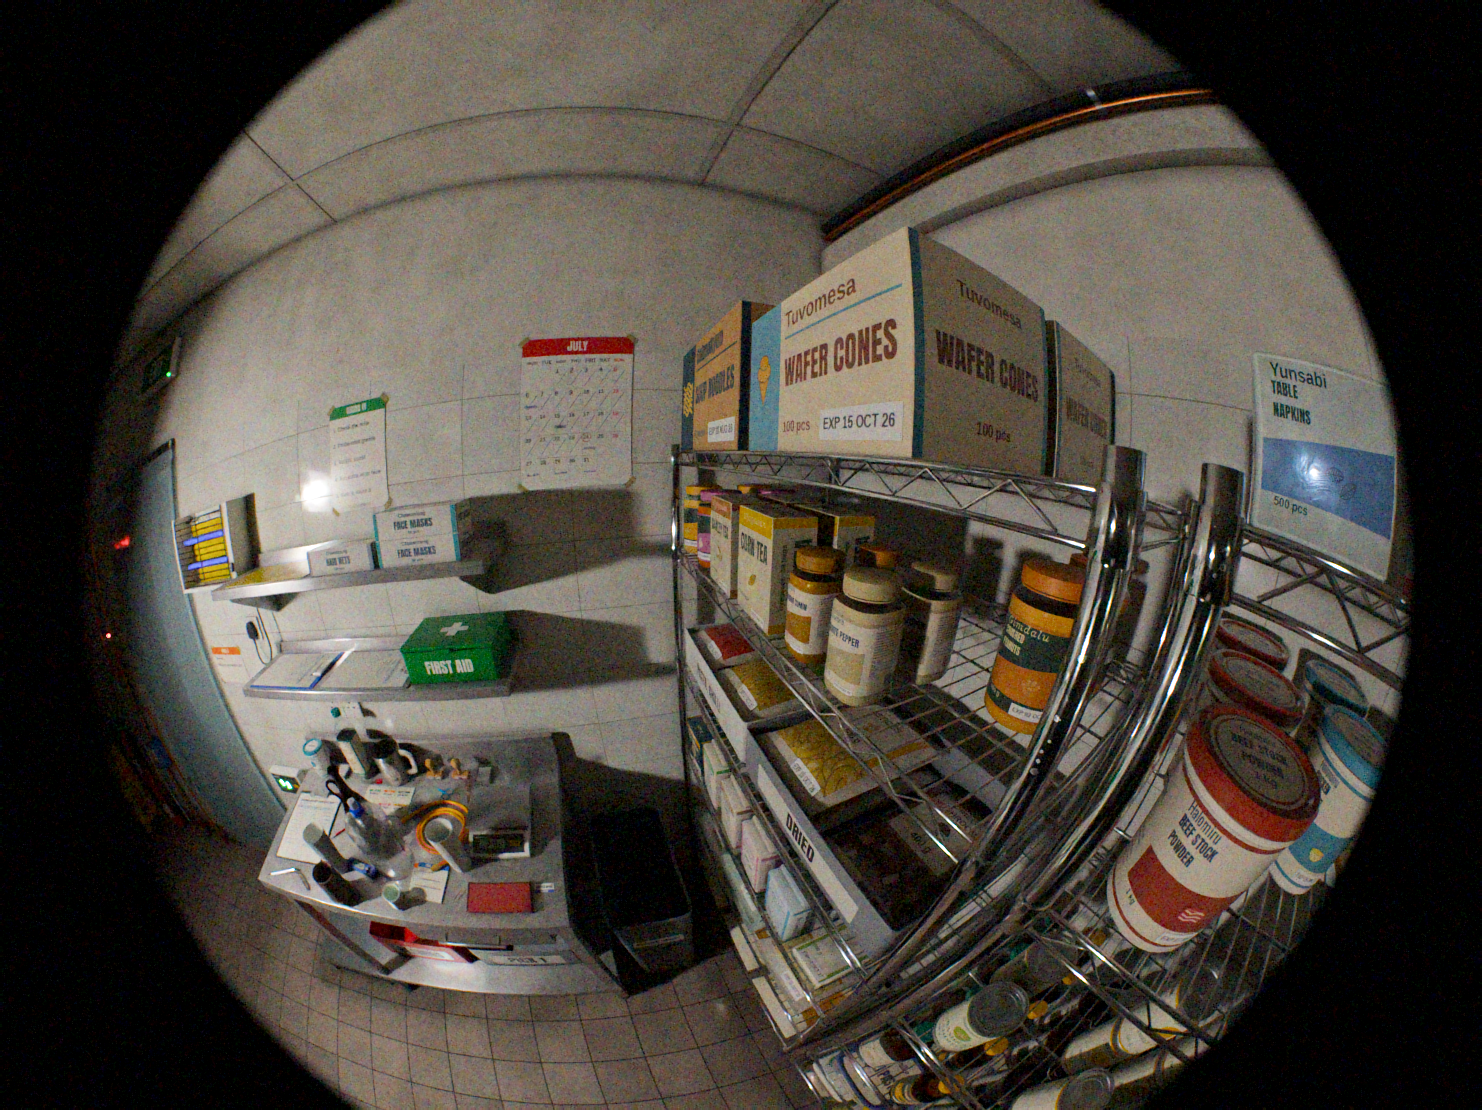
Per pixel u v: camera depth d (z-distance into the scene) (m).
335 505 0.687
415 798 0.785
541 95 0.319
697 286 0.926
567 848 1.267
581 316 0.843
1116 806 0.114
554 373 0.863
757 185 0.816
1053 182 0.321
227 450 0.411
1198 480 0.297
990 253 0.543
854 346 0.315
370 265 0.519
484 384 0.800
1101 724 0.468
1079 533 0.521
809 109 0.463
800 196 0.865
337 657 0.726
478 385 0.794
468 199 0.578
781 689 0.788
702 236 0.877
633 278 0.857
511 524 0.929
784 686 0.796
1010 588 0.673
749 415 0.593
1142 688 0.349
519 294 0.758
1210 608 0.083
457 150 0.393
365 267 0.513
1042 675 0.297
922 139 0.495
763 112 0.486
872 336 0.290
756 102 0.450
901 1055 0.218
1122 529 0.123
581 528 1.007
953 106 0.343
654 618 1.155
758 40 0.248
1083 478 0.395
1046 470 0.370
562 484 0.954
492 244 0.671
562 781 1.181
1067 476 0.375
